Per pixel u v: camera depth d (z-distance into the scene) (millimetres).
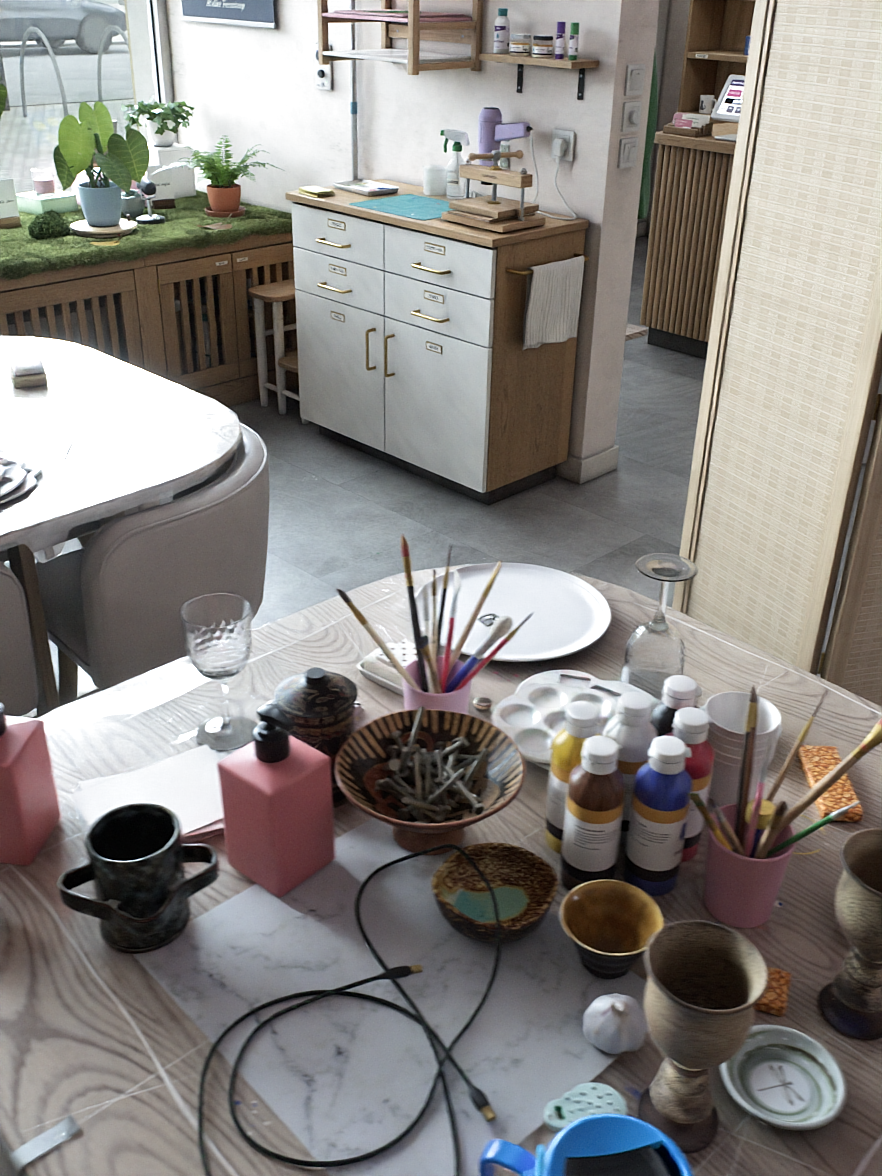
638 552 3416
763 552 2384
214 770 1235
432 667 1181
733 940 834
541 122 3489
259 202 4602
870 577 2229
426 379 3604
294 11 4096
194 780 1219
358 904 1079
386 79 3887
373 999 982
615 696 1361
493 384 3440
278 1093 902
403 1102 897
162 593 1959
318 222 3724
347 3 3899
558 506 3693
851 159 1972
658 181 4937
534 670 1452
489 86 3585
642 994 997
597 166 3398
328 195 3726
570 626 1527
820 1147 872
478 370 3427
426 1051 940
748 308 2271
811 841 1178
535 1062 933
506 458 3615
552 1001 988
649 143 3572
